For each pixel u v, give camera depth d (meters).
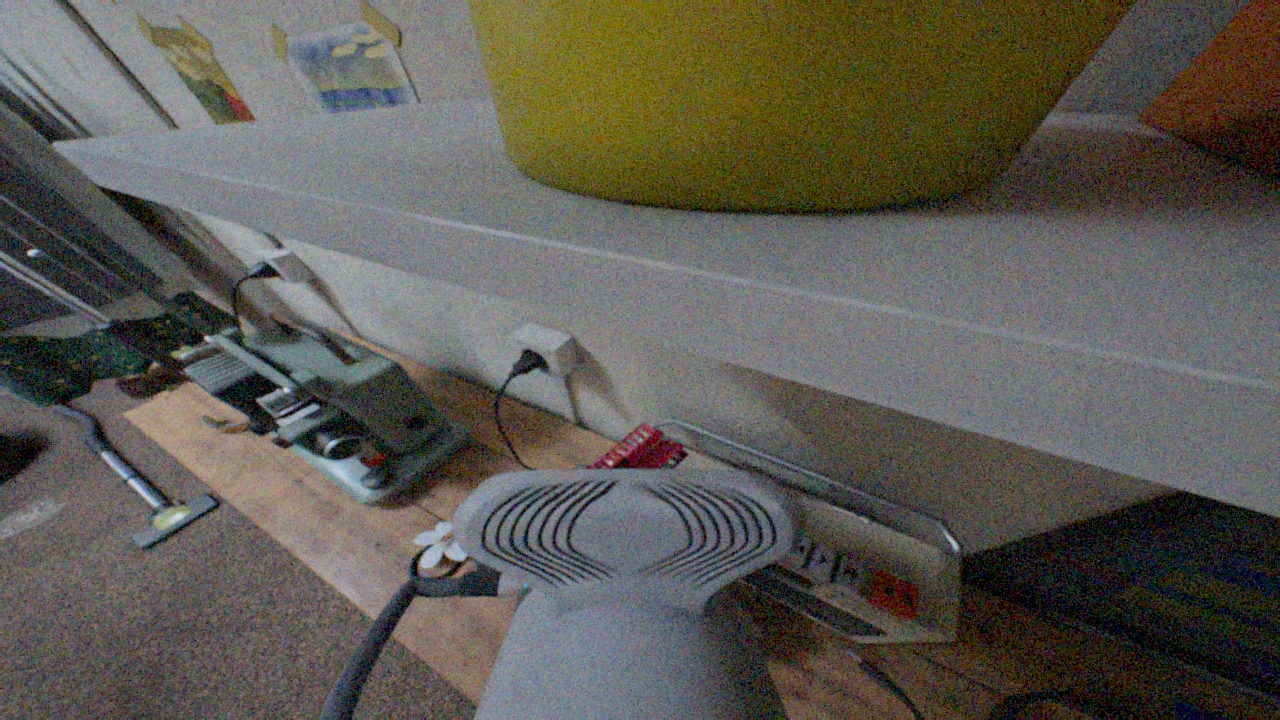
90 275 0.739
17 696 0.866
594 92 0.056
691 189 0.061
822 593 0.344
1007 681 0.380
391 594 0.452
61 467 1.360
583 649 0.086
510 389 0.705
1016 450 0.295
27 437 1.474
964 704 0.367
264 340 0.513
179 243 1.040
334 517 0.529
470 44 0.254
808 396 0.357
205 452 0.622
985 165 0.062
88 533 1.166
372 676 0.883
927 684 0.379
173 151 0.119
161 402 0.716
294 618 0.978
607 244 0.054
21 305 0.707
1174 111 0.114
